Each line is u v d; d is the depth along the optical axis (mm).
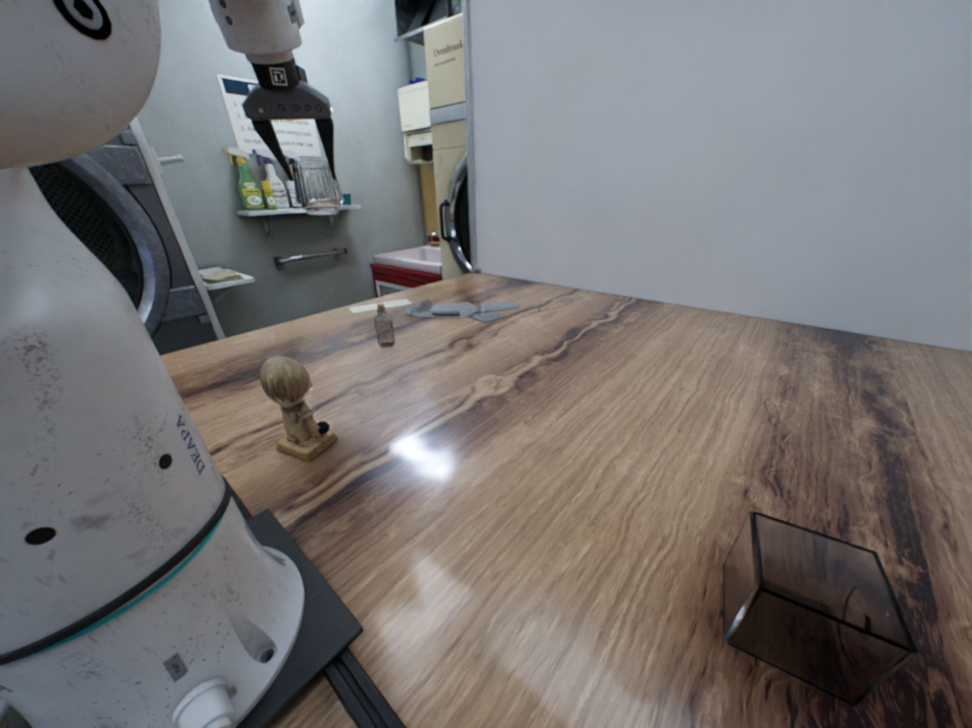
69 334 141
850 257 791
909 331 775
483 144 1274
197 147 1595
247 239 1842
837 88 714
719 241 934
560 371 697
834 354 734
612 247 1117
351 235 2263
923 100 655
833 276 820
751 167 840
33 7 80
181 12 1441
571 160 1099
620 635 288
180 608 196
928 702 247
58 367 138
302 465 476
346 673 256
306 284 2138
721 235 926
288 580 290
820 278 835
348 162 2116
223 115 1630
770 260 882
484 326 932
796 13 712
